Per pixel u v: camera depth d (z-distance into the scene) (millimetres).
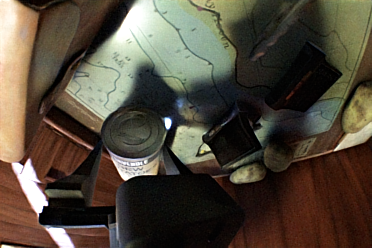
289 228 287
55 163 751
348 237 205
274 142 235
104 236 940
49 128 762
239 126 169
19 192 538
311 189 307
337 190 270
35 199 608
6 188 481
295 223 286
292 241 267
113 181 1196
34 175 615
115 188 1193
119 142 155
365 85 124
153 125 179
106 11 75
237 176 338
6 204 462
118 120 170
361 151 275
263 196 360
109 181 1157
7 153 72
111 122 166
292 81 132
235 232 52
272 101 162
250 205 363
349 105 150
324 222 252
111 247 86
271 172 383
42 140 704
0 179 465
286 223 296
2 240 376
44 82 54
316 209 277
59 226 82
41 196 646
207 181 59
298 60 122
